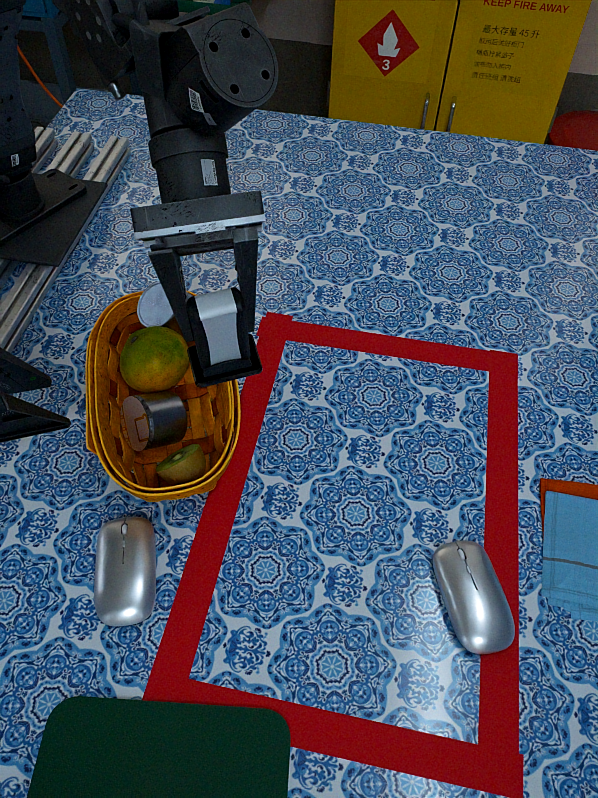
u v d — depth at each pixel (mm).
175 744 580
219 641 638
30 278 899
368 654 633
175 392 816
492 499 737
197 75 443
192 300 548
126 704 598
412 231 1013
